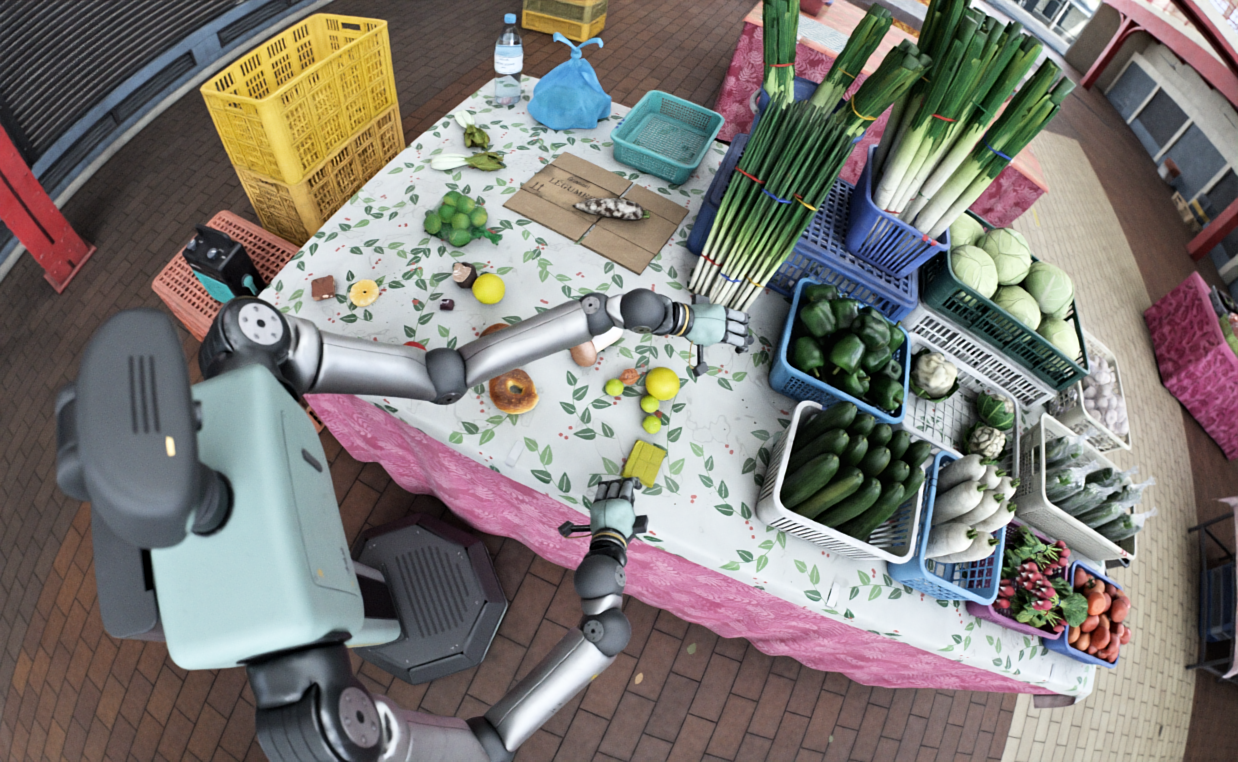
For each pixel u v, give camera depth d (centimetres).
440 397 80.6
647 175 138.7
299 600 37.3
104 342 22.8
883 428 85.3
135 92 226.6
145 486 21.3
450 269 113.8
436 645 133.3
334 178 158.7
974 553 81.4
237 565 36.6
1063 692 91.5
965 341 119.7
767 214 95.1
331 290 104.0
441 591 140.7
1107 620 83.3
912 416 116.2
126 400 22.7
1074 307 116.1
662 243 126.0
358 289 106.9
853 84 226.1
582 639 65.1
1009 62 71.4
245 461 40.8
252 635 34.4
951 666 105.4
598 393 105.6
